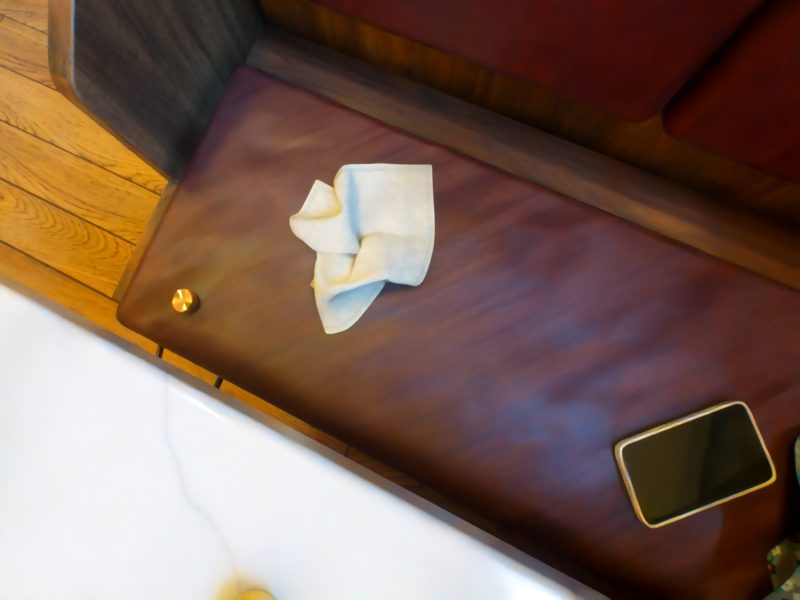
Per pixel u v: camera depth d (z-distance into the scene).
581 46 0.320
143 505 0.153
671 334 0.423
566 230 0.451
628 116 0.361
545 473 0.401
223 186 0.482
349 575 0.145
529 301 0.437
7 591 0.149
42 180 1.032
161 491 0.153
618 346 0.423
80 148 1.046
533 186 0.466
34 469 0.157
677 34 0.280
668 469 0.387
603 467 0.400
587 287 0.437
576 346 0.425
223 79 0.526
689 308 0.428
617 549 0.384
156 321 0.451
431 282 0.446
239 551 0.148
